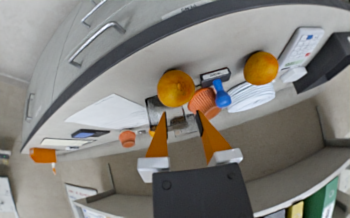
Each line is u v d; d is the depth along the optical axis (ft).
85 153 3.166
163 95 0.647
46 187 2.981
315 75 0.793
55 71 1.077
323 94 1.331
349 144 0.542
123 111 1.141
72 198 3.321
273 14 0.363
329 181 0.530
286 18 0.369
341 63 0.607
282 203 0.757
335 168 0.549
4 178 1.175
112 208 1.676
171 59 0.621
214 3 0.408
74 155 3.410
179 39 0.498
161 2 0.586
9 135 2.117
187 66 0.709
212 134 0.433
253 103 1.318
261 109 1.803
